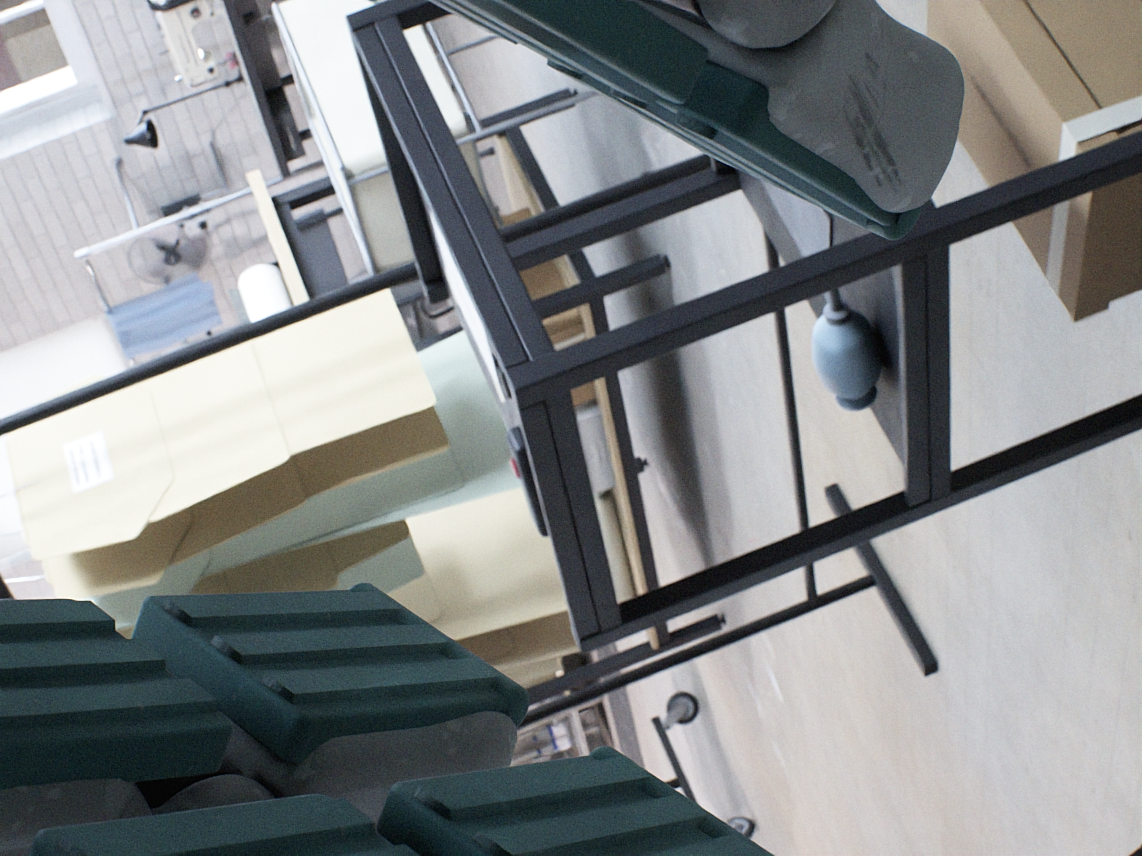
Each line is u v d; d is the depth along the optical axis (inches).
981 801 164.37
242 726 5.79
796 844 271.27
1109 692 123.33
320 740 5.75
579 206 129.47
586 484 64.39
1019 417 121.89
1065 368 111.34
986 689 150.96
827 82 5.21
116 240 343.15
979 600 144.44
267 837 4.86
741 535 228.26
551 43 4.55
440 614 146.31
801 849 268.54
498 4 4.36
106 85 342.39
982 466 72.08
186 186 363.80
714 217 183.29
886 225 5.82
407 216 77.83
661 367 239.52
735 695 276.59
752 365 190.45
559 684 259.34
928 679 167.47
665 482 268.68
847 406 71.92
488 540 150.46
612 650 422.11
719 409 214.09
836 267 61.15
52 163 349.92
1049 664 133.43
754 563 71.11
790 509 197.24
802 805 254.61
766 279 61.24
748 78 5.10
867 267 61.53
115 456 130.67
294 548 134.12
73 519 127.69
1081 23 70.77
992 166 76.46
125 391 134.45
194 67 324.51
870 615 179.97
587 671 259.86
